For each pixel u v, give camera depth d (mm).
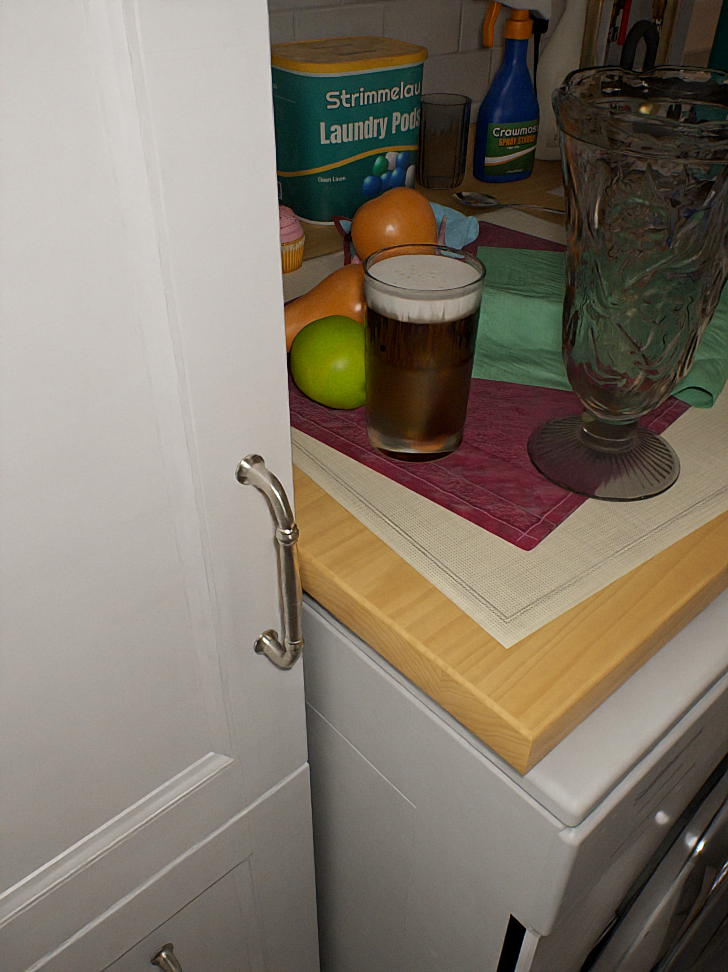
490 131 1008
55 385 326
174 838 521
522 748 388
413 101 895
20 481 336
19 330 306
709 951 933
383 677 489
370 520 502
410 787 522
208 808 532
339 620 502
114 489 370
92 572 384
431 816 516
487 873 491
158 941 583
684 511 515
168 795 501
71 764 435
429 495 518
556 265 820
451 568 469
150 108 293
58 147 285
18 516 343
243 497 419
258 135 327
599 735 431
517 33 956
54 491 349
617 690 455
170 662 452
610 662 416
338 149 866
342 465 548
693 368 602
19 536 348
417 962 640
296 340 574
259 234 350
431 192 1016
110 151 297
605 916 618
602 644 426
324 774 624
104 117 290
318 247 863
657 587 460
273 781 573
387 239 620
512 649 422
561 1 1305
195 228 327
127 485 374
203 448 385
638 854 588
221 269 345
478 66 1248
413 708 476
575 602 449
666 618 443
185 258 331
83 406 340
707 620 498
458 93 1245
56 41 269
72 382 331
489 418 591
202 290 343
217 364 367
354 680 520
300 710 554
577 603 448
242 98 315
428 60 1176
